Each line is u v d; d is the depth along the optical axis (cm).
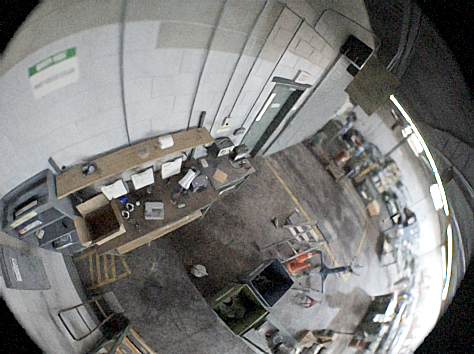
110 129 99.3
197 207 181.2
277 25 91.2
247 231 281.1
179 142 143.0
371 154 600.3
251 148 365.4
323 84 225.6
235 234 270.8
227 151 215.6
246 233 278.4
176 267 209.2
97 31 37.0
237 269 237.5
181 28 66.2
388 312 154.2
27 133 40.5
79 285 120.3
